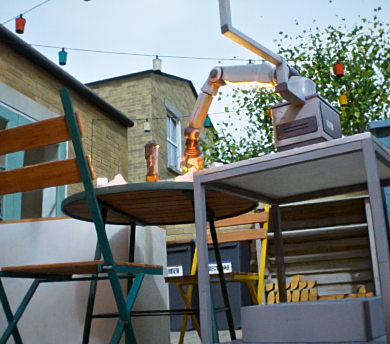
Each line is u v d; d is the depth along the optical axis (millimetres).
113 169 6150
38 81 4795
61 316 2226
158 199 1739
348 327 1148
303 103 1441
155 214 2044
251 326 1303
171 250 5084
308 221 5353
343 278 5083
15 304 2297
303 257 5276
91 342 2162
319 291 5133
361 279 5018
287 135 1451
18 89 4464
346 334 1148
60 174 1163
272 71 1611
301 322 1222
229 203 1878
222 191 1534
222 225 2666
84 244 2289
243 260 4991
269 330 1270
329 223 5271
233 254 4892
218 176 1374
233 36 1214
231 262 4883
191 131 1836
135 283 1293
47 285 2282
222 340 3716
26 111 4529
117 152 6318
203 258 1350
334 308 1179
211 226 2019
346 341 1144
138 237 2383
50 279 1431
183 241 5059
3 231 2412
